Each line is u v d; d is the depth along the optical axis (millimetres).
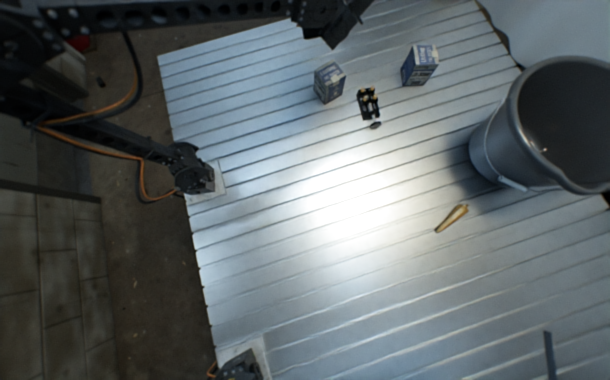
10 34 204
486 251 688
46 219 1306
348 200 737
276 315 652
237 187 745
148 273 1568
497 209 705
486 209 706
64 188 1616
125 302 1529
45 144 1586
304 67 846
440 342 625
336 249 690
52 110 300
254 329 645
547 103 660
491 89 816
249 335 653
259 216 721
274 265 685
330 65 722
